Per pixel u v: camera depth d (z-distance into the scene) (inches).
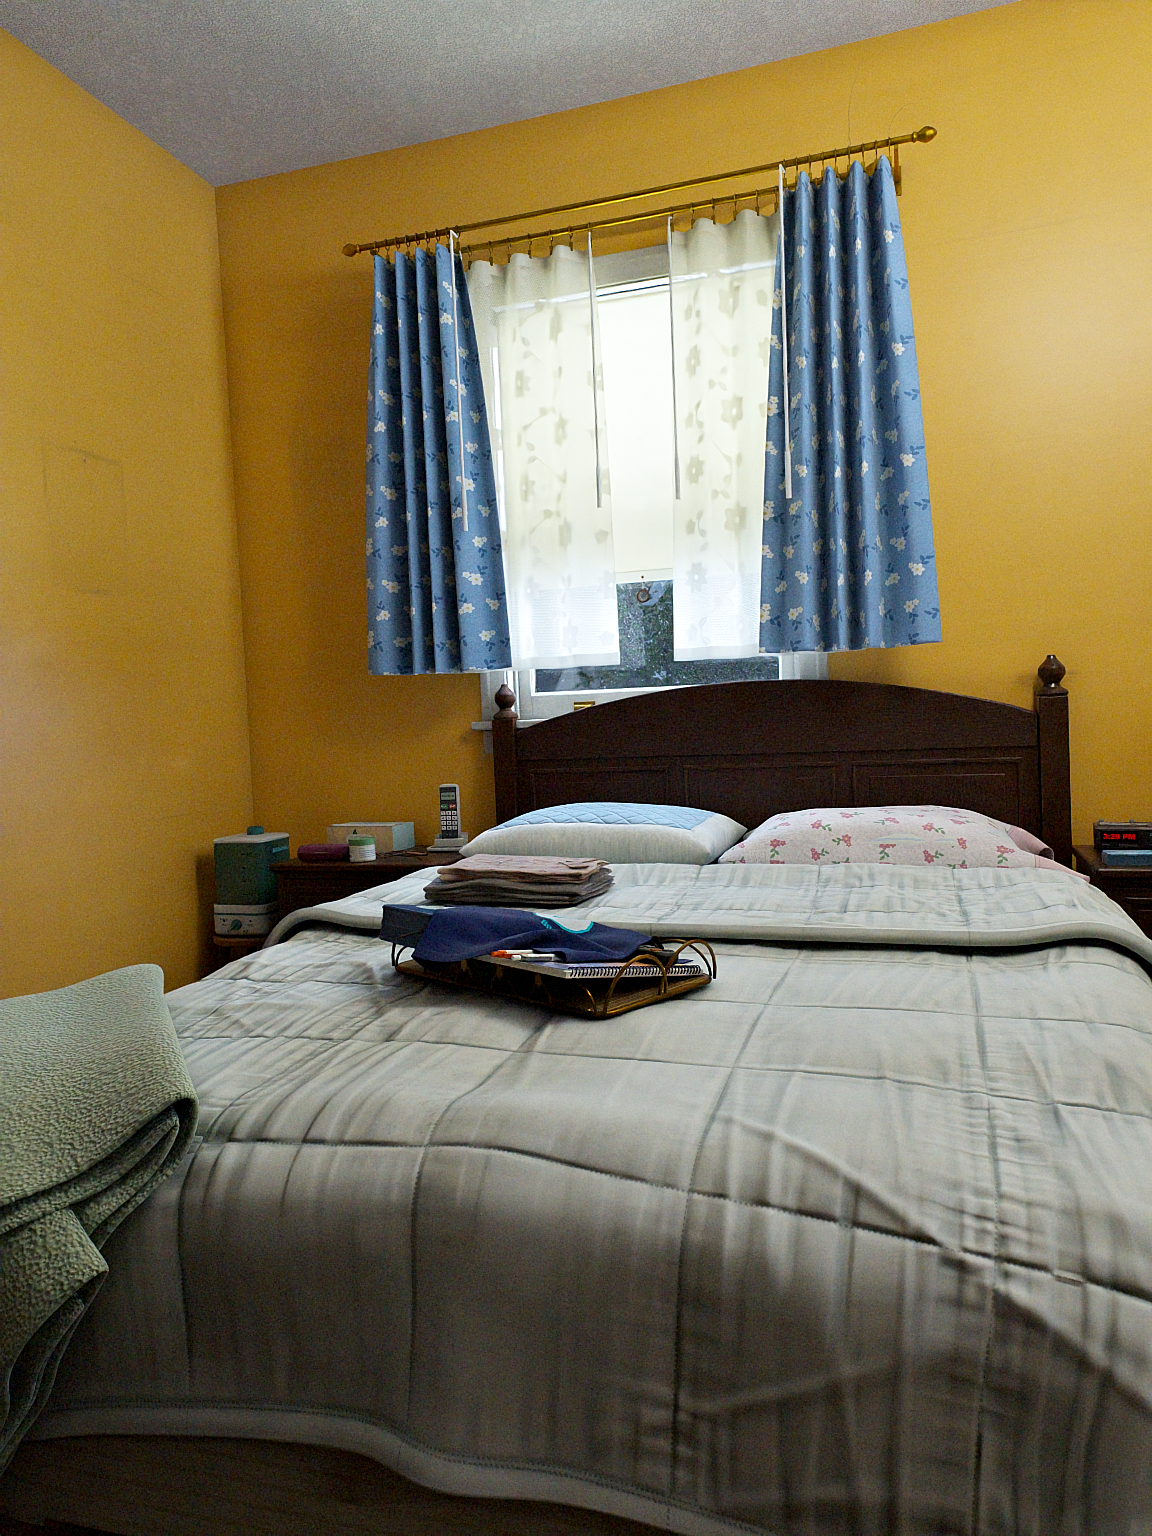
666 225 111.58
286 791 129.03
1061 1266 31.54
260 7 96.82
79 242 106.54
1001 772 102.59
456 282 112.92
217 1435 38.96
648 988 53.51
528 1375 35.01
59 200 104.33
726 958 61.37
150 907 112.92
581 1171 35.77
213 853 123.11
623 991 53.18
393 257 121.09
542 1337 34.96
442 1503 37.54
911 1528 31.78
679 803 112.32
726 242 108.15
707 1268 33.38
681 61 106.81
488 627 113.23
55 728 101.28
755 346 109.65
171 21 98.40
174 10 96.96
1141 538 99.78
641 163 112.05
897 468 99.71
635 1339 34.19
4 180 98.20
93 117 109.18
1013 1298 31.09
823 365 102.46
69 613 103.38
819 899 73.25
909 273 104.68
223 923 116.94
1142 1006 50.05
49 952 99.94
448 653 114.22
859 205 98.12
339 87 108.82
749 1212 33.85
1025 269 101.60
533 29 101.01
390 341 114.85
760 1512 33.07
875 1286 32.02
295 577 127.11
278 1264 37.75
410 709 123.44
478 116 114.72
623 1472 34.40
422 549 114.73
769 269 108.95
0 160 97.89
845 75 105.59
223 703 125.63
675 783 112.34
